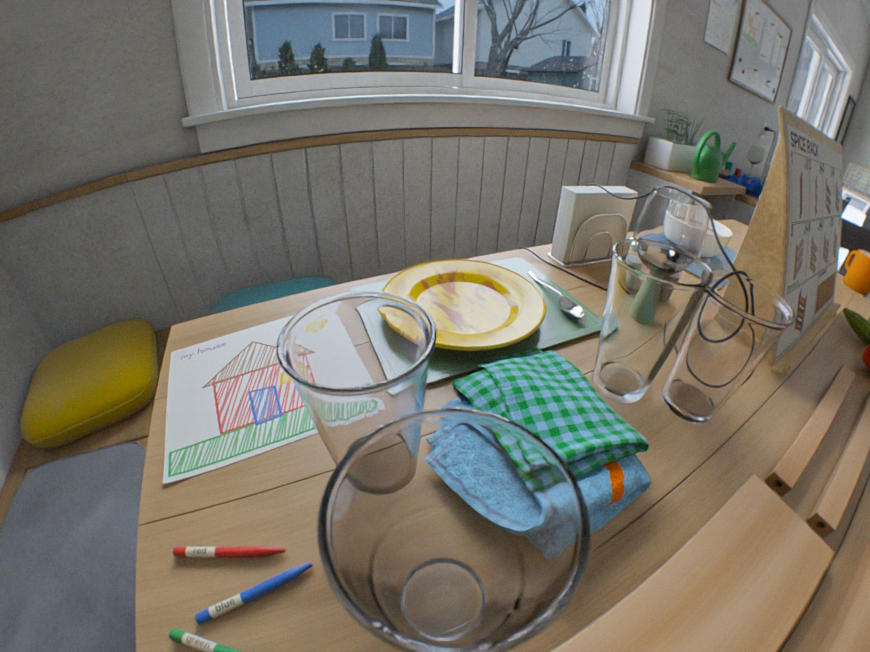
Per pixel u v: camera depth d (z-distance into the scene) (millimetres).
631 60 1143
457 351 394
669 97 1260
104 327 735
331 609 192
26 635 255
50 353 654
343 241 1029
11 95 430
